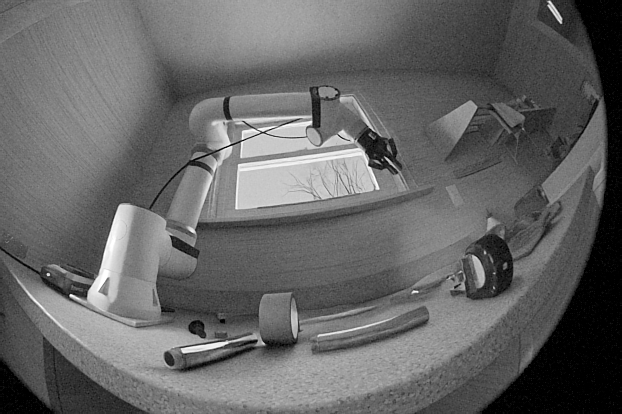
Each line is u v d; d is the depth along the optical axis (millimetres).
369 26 1164
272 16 1140
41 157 392
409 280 448
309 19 1156
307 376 76
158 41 1188
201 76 1451
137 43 1005
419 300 214
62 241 410
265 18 1149
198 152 605
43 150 403
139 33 1014
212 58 1347
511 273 55
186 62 1348
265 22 1171
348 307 365
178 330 206
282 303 193
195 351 96
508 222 408
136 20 962
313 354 121
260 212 825
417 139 870
